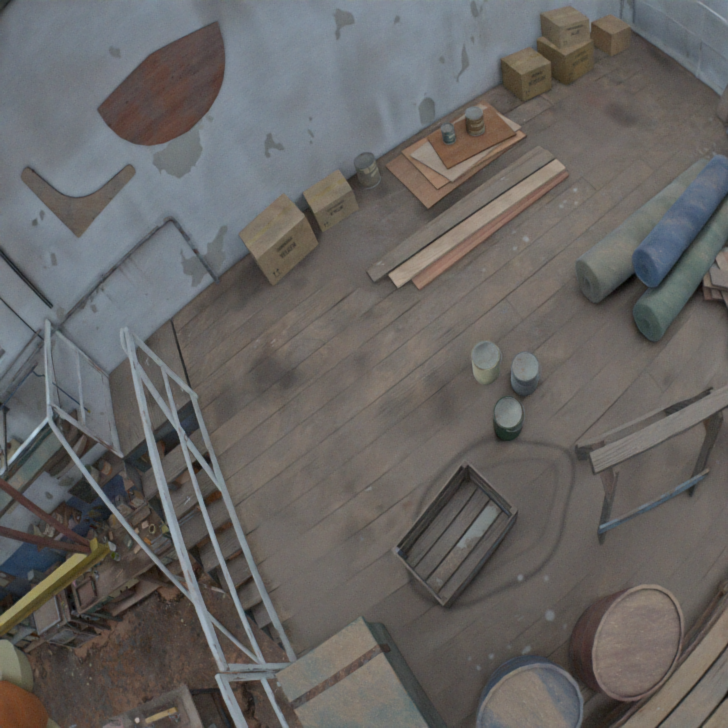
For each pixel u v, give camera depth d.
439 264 3.279
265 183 3.551
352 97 3.424
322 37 2.953
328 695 1.897
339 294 3.440
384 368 3.091
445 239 3.325
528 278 3.072
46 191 2.506
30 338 3.096
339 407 3.064
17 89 1.939
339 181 3.656
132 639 5.132
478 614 2.302
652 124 3.348
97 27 2.050
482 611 2.303
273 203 3.616
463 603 2.352
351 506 2.768
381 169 3.878
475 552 2.444
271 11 2.633
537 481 2.515
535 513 2.444
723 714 1.298
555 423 2.620
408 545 2.505
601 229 3.060
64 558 5.046
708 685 1.430
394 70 3.428
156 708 3.878
